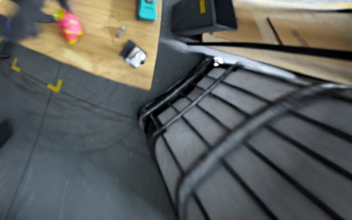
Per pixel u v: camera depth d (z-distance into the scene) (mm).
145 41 298
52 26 348
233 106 467
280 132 381
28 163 808
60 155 802
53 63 1108
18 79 1083
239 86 534
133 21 322
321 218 310
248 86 515
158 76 952
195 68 924
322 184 329
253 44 469
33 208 733
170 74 942
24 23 114
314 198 312
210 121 477
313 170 341
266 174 347
